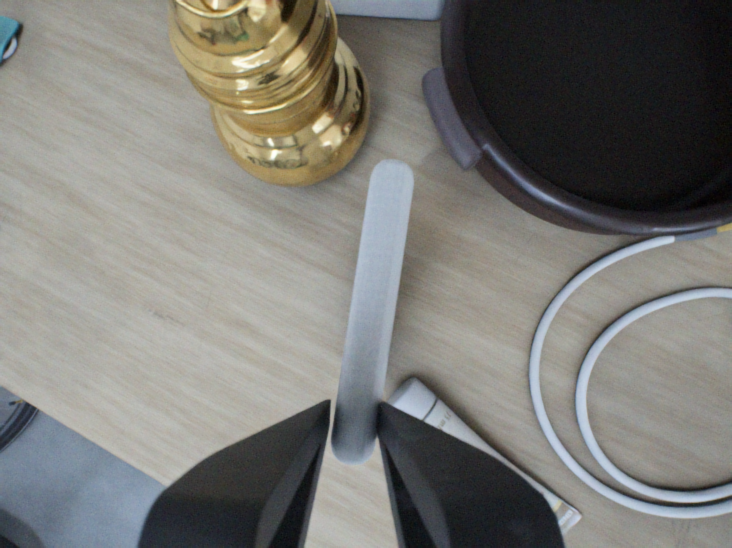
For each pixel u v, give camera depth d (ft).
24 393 1.034
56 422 3.757
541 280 0.950
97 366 1.023
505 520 0.204
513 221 0.965
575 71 0.954
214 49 0.539
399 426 0.347
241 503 0.211
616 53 0.949
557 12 0.967
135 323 1.023
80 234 1.053
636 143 0.930
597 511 0.903
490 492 0.222
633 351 0.922
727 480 0.885
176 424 0.996
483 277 0.961
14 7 1.121
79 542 3.657
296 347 0.985
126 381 1.014
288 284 0.998
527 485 0.229
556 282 0.947
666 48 0.940
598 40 0.954
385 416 0.383
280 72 0.572
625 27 0.951
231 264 1.014
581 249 0.947
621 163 0.930
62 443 3.738
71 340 1.034
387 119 1.008
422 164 0.993
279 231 1.010
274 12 0.512
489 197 0.974
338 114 0.778
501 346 0.947
